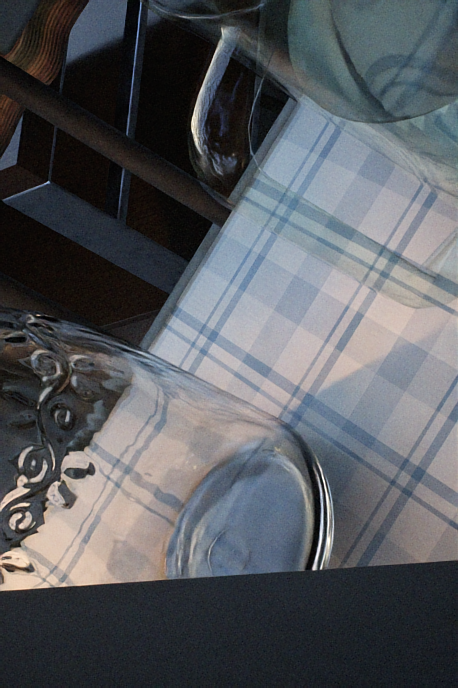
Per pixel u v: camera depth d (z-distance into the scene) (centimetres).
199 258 127.3
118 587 12.3
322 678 10.6
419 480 50.9
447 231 53.9
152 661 11.0
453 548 49.1
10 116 108.0
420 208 55.0
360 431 53.2
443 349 52.1
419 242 54.5
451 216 54.0
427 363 52.4
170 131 159.5
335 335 55.5
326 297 56.5
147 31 168.2
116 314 154.8
